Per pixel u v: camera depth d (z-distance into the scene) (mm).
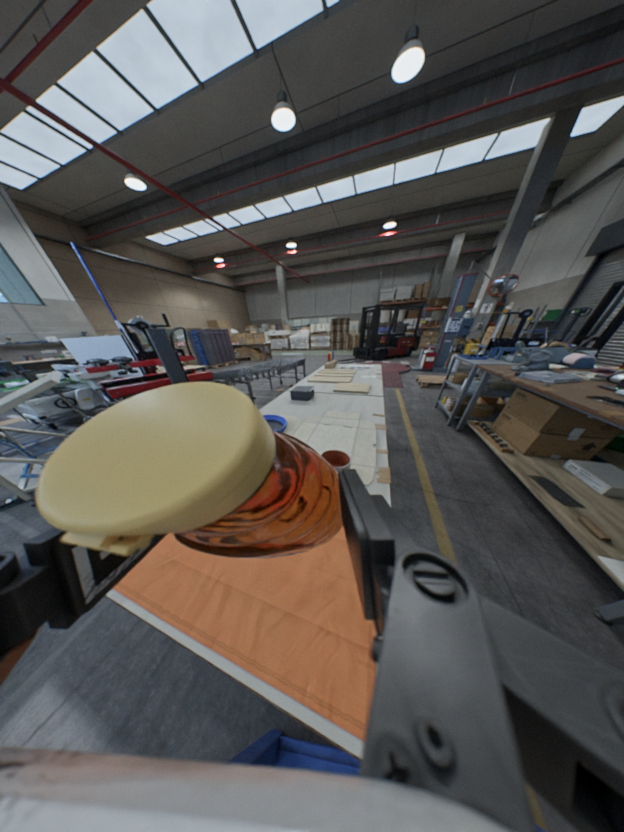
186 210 5455
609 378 1088
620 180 4250
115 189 5280
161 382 1755
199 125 3776
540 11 2580
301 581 302
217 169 4733
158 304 9369
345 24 2611
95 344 2494
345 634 247
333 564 322
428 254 9982
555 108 3186
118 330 8062
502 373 1395
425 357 4527
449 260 9317
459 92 3301
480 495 1271
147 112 3590
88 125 3759
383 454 595
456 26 2675
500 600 788
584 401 864
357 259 10983
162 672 657
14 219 4106
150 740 547
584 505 1013
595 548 822
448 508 1192
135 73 3055
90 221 6082
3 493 1484
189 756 523
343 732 188
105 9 2402
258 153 4362
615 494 1044
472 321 5955
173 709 590
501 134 4337
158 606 281
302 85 3237
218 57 2923
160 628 261
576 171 5349
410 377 4264
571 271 5068
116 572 59
